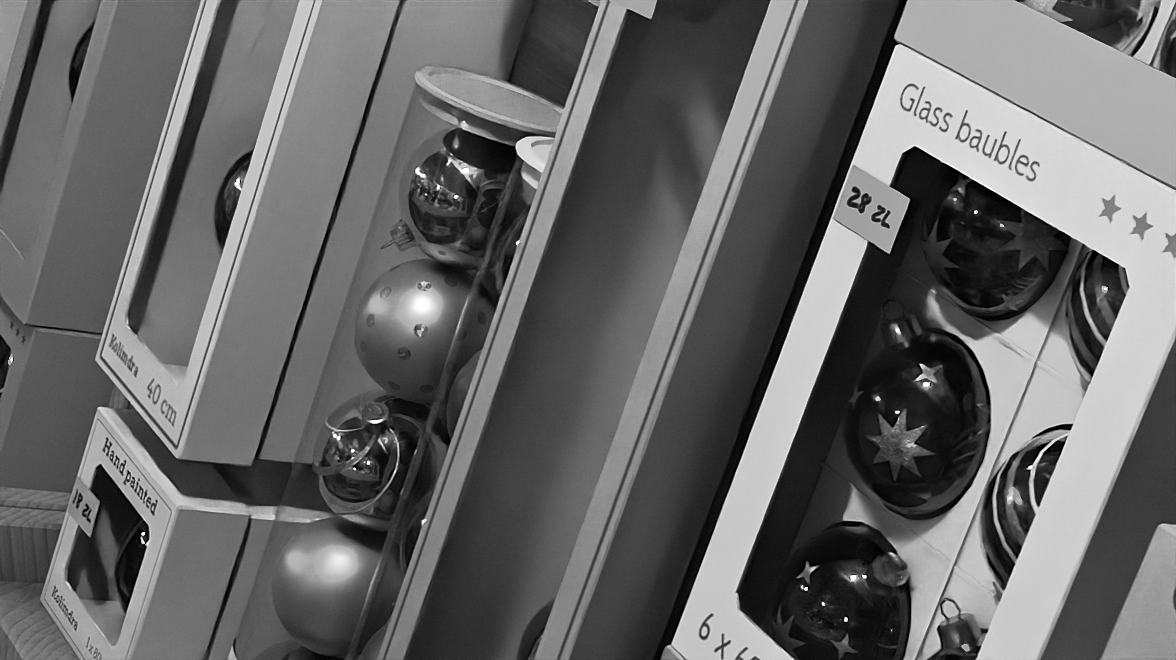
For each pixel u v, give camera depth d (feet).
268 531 3.635
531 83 3.485
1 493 3.956
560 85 3.426
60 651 3.739
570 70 3.411
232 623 3.669
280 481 3.767
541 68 3.469
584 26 3.396
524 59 3.507
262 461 3.819
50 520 3.922
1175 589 2.050
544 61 3.465
